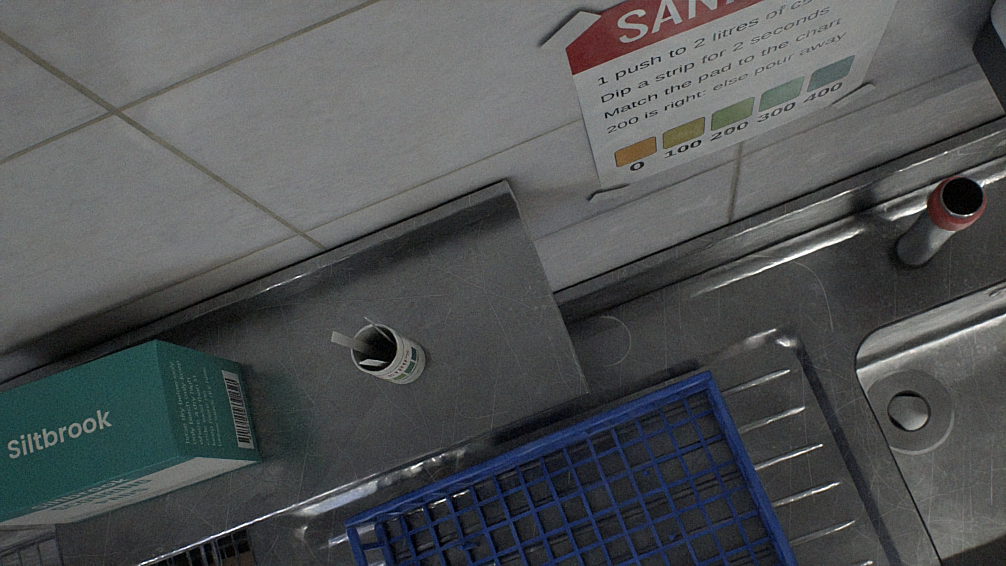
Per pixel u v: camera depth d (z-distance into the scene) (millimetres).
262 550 1073
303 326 668
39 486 559
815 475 996
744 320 1033
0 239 482
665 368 1038
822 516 986
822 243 1033
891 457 980
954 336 1228
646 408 1024
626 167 696
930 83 760
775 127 723
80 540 665
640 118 616
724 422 923
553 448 1020
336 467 643
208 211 532
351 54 433
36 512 579
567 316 1026
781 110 692
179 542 652
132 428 555
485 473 1003
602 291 972
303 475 646
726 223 953
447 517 1043
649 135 650
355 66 444
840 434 994
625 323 1055
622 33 502
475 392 636
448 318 650
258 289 646
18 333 601
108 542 661
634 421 1039
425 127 526
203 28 380
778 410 1015
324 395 655
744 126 697
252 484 651
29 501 558
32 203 460
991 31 662
